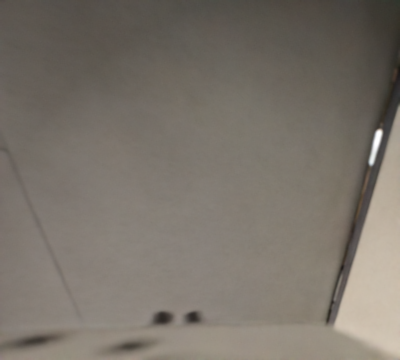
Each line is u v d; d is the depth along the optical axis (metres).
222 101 0.320
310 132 0.431
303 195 0.504
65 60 0.214
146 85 0.263
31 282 0.292
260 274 0.551
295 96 0.377
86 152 0.262
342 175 0.539
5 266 0.267
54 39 0.203
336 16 0.343
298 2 0.304
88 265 0.326
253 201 0.440
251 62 0.314
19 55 0.195
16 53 0.193
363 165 0.562
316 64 0.367
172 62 0.265
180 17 0.247
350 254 0.694
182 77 0.279
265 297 0.602
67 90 0.226
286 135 0.407
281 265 0.578
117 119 0.264
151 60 0.253
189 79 0.284
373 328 0.650
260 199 0.447
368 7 0.362
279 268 0.579
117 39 0.228
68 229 0.290
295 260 0.598
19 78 0.202
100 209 0.301
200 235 0.412
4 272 0.269
